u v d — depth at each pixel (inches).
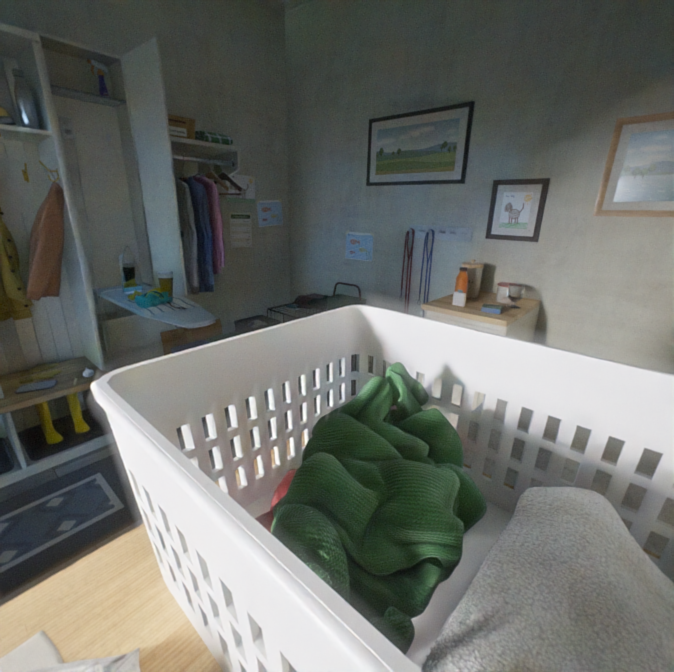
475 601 11.01
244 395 19.04
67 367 88.46
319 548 11.48
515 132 80.85
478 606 10.82
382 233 110.26
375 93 101.06
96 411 97.78
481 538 18.60
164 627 14.72
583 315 80.30
